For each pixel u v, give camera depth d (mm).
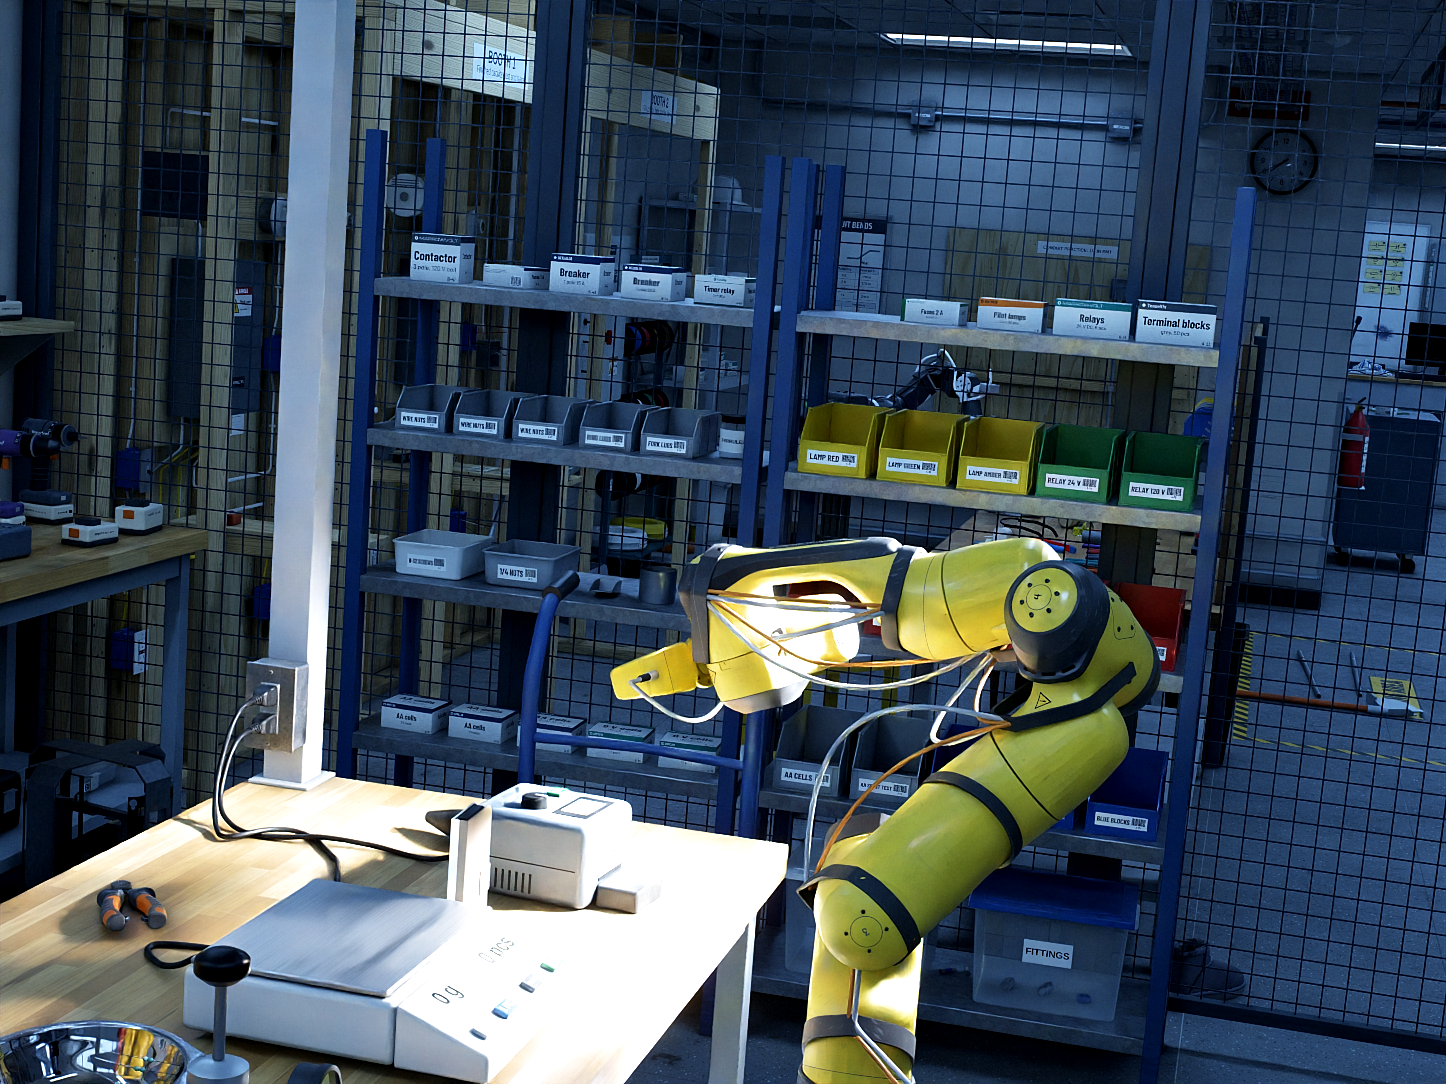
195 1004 1992
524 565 4482
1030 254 10627
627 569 10021
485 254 7998
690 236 10720
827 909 1984
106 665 5636
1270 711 8059
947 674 8297
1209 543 4042
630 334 9195
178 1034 2019
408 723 4615
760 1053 4372
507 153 8001
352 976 1975
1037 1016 4287
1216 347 4104
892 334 4150
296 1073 1601
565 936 2371
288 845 2624
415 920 2141
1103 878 4561
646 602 4440
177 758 4996
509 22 5835
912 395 6246
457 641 7912
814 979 2112
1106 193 10504
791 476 4240
